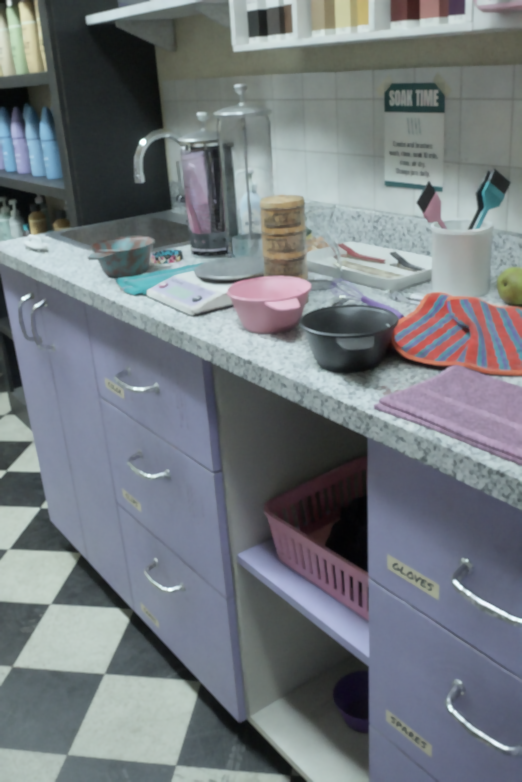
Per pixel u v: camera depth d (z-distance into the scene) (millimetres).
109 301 1375
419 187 1433
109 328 1468
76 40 1930
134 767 1534
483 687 871
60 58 1920
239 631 1426
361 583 1219
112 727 1634
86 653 1853
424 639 936
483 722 888
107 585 2098
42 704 1706
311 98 1607
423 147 1397
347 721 1444
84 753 1573
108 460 1685
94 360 1582
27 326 1894
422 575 904
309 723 1477
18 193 2968
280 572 1294
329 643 1585
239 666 1456
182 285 1323
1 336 3062
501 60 1226
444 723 951
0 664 1833
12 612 2013
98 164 2062
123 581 1847
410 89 1383
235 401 1251
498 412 820
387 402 861
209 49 1865
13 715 1680
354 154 1551
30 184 2281
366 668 1603
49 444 2030
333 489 1454
